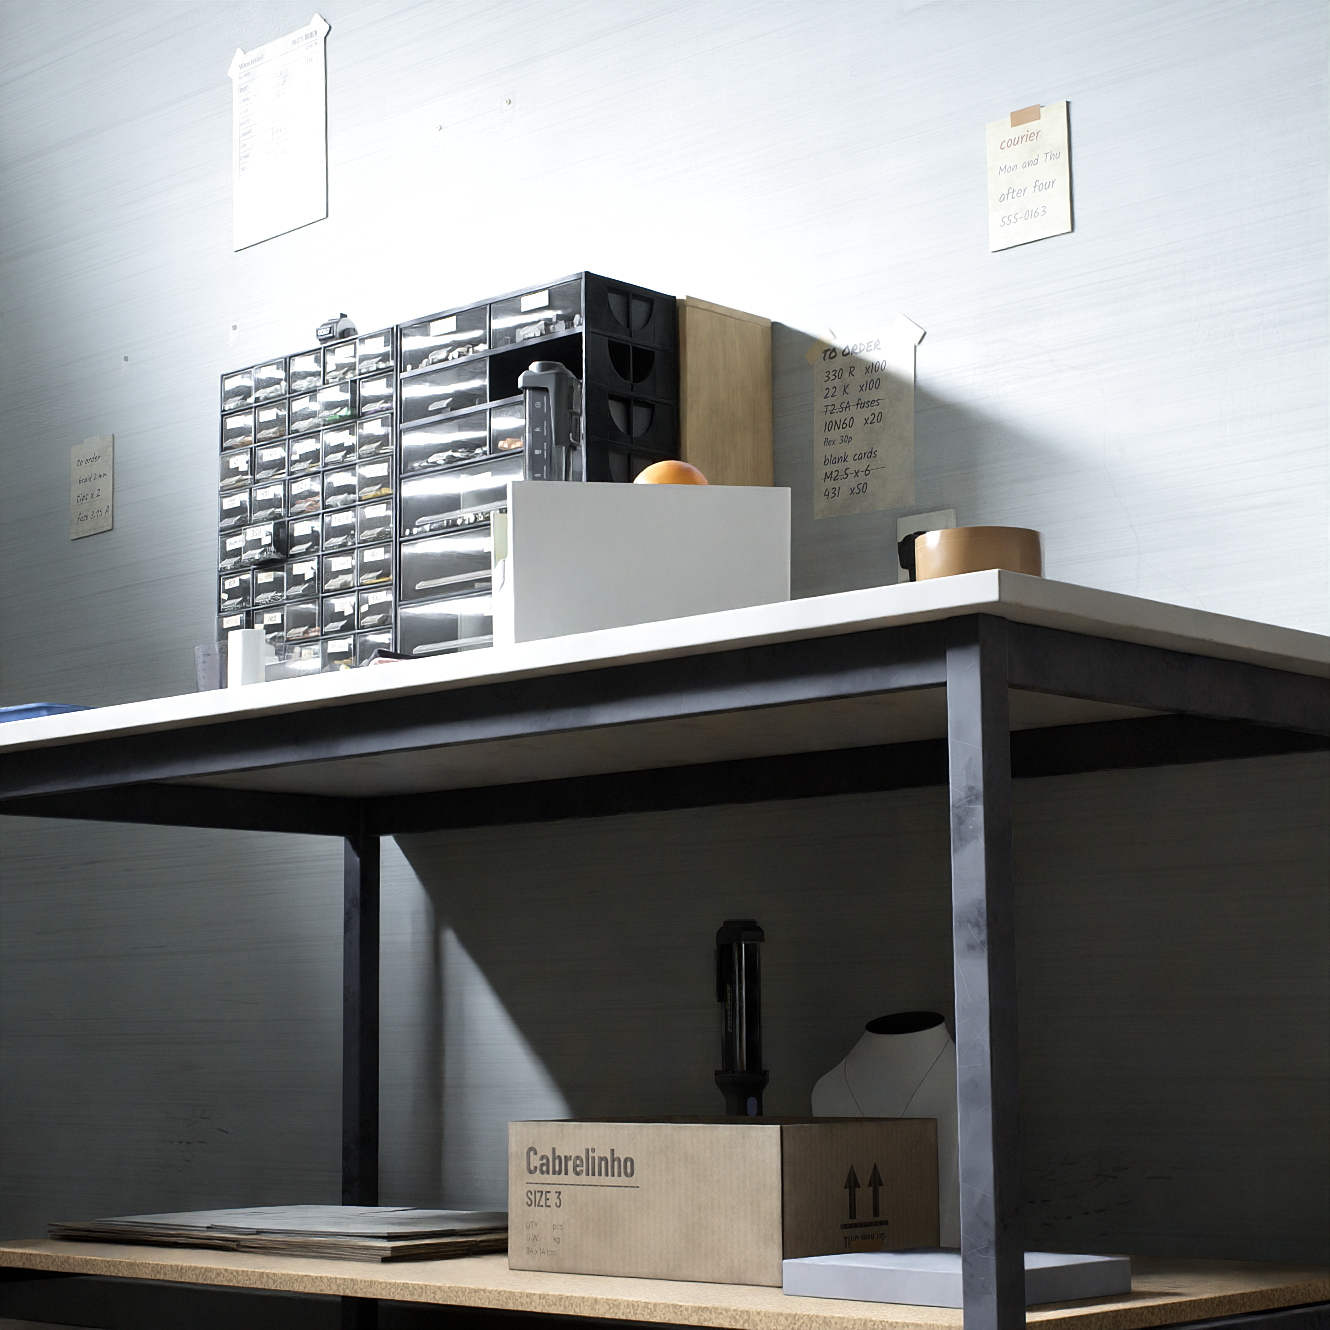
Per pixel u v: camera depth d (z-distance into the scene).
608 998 3.305
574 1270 2.536
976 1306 1.993
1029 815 2.902
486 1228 2.849
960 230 3.044
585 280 3.014
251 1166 3.742
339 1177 3.614
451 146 3.660
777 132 3.251
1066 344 2.929
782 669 2.191
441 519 3.242
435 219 3.668
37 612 4.233
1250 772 2.722
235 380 3.435
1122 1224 2.774
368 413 3.259
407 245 3.703
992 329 3.000
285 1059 3.714
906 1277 2.211
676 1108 3.211
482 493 3.290
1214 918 2.734
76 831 4.104
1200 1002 2.736
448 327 3.165
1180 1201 2.730
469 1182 3.441
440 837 3.542
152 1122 3.906
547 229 3.513
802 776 3.024
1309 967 2.656
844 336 3.147
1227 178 2.808
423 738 2.483
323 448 3.305
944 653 2.080
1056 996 2.856
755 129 3.276
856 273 3.144
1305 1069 2.648
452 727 2.457
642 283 3.384
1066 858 2.864
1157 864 2.787
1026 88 2.999
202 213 4.035
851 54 3.181
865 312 3.128
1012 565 2.095
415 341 3.241
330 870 3.688
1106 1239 2.785
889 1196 2.501
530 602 2.455
